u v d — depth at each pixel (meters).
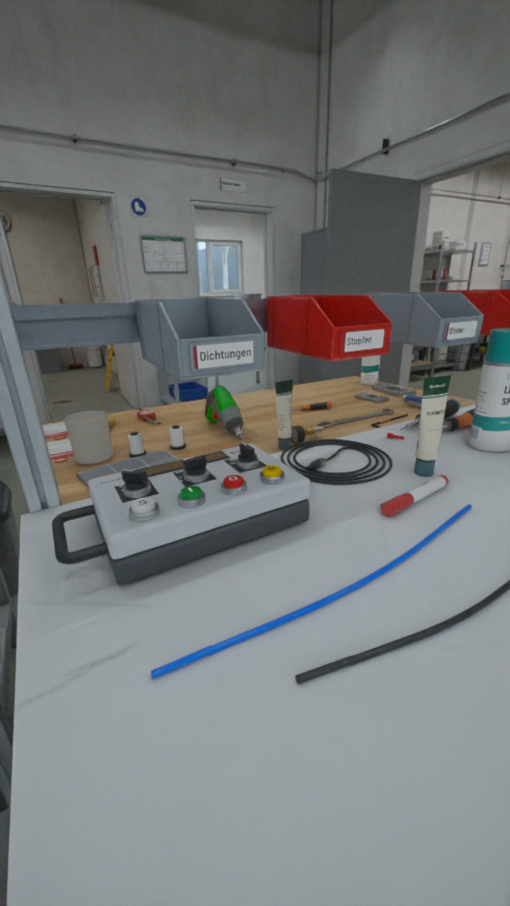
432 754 0.234
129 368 4.297
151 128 3.537
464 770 0.226
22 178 3.214
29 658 0.306
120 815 0.211
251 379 5.985
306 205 4.493
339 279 3.282
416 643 0.308
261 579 0.383
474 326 0.602
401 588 0.365
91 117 3.308
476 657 0.295
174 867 0.192
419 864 0.190
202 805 0.214
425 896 0.180
